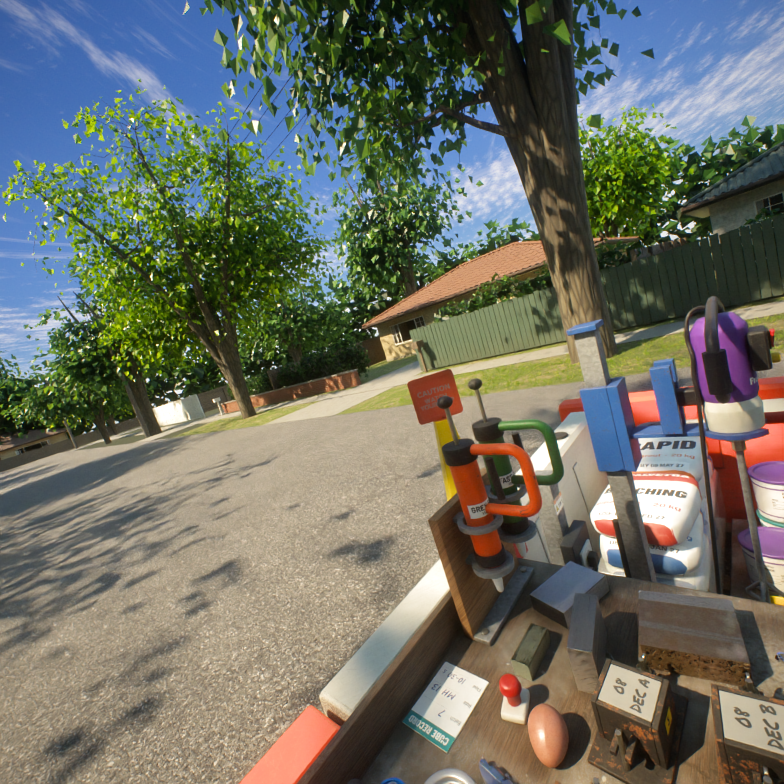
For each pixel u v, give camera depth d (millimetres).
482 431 866
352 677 967
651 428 1004
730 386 709
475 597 884
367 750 677
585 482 1997
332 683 968
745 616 728
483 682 758
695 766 543
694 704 616
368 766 676
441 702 745
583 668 672
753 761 483
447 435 2093
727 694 547
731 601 711
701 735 575
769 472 1651
